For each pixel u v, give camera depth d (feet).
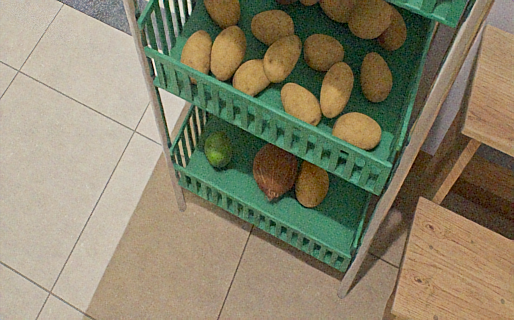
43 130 4.368
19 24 4.836
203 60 2.620
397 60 2.806
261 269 3.901
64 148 4.300
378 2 2.587
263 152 3.429
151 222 4.042
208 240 3.989
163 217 4.061
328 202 3.600
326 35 2.719
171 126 4.406
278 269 3.904
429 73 3.388
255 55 2.803
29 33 4.794
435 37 2.935
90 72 4.623
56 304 3.766
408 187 4.206
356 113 2.509
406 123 2.157
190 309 3.768
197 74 2.445
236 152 3.751
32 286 3.818
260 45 2.832
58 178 4.185
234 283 3.853
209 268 3.897
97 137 4.349
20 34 4.787
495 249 3.132
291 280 3.870
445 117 3.623
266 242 3.991
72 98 4.506
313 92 2.709
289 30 2.722
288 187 3.447
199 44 2.644
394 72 2.772
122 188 4.158
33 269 3.871
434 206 3.242
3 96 4.502
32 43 4.746
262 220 3.536
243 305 3.787
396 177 2.306
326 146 2.577
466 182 4.007
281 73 2.551
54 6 4.934
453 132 3.229
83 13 4.904
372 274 3.900
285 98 2.565
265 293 3.826
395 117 2.654
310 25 2.896
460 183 4.052
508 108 2.571
